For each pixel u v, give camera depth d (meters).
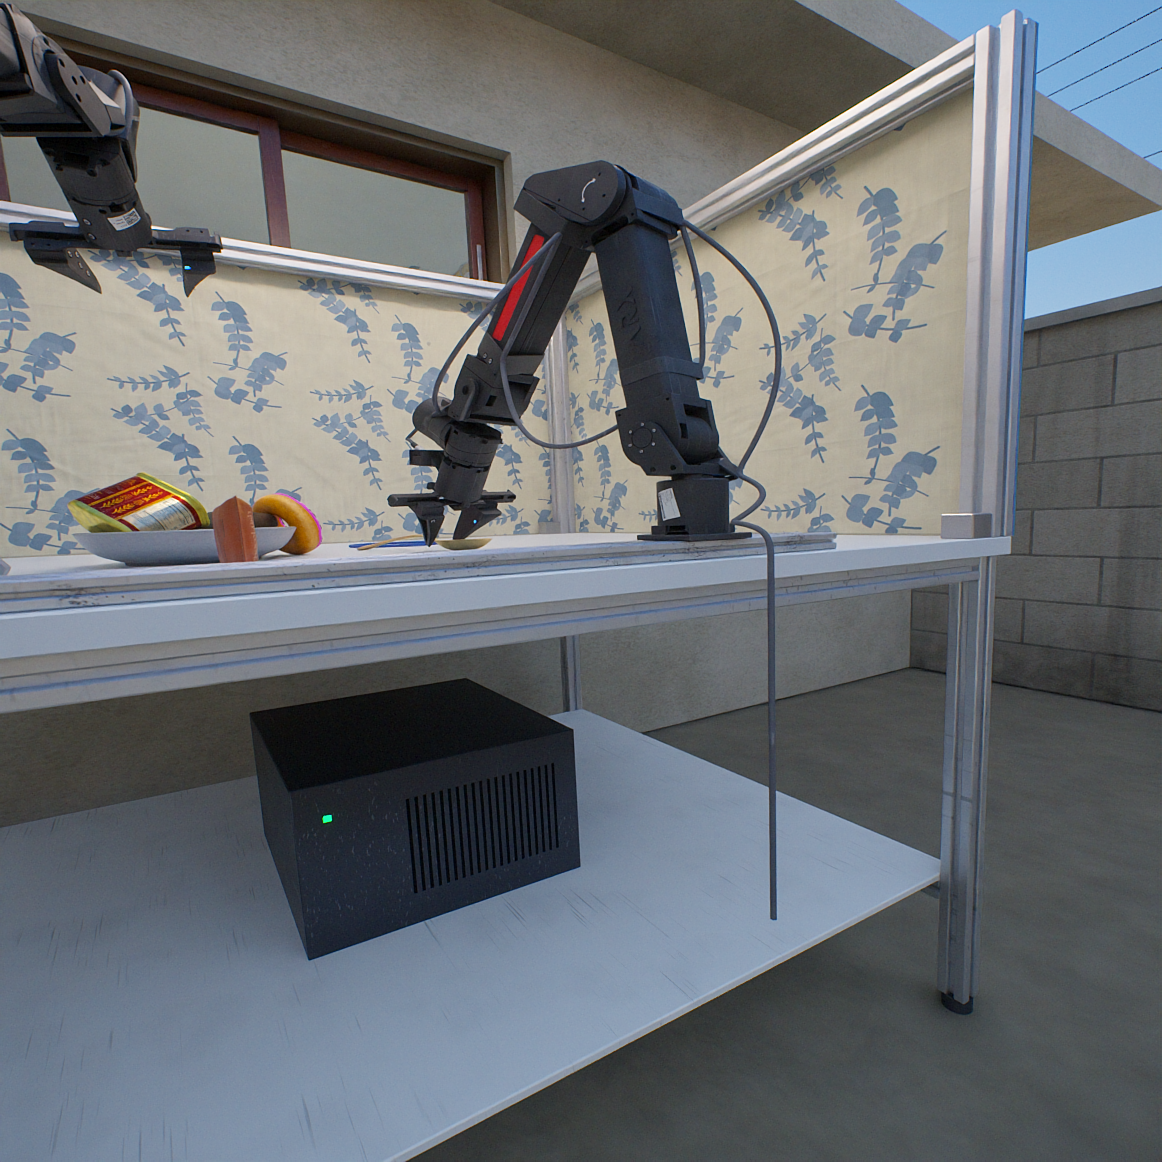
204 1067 0.581
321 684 1.483
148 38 1.209
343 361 1.311
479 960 0.711
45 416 1.083
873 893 0.813
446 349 1.415
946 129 0.783
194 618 0.352
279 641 0.384
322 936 0.722
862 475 0.927
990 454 0.747
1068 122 2.269
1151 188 2.656
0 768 1.198
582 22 1.608
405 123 1.468
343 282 1.297
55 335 1.079
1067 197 2.616
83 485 1.118
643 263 0.548
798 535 0.605
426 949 0.732
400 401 1.376
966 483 0.772
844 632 2.460
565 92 1.656
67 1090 0.561
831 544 0.630
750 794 1.108
